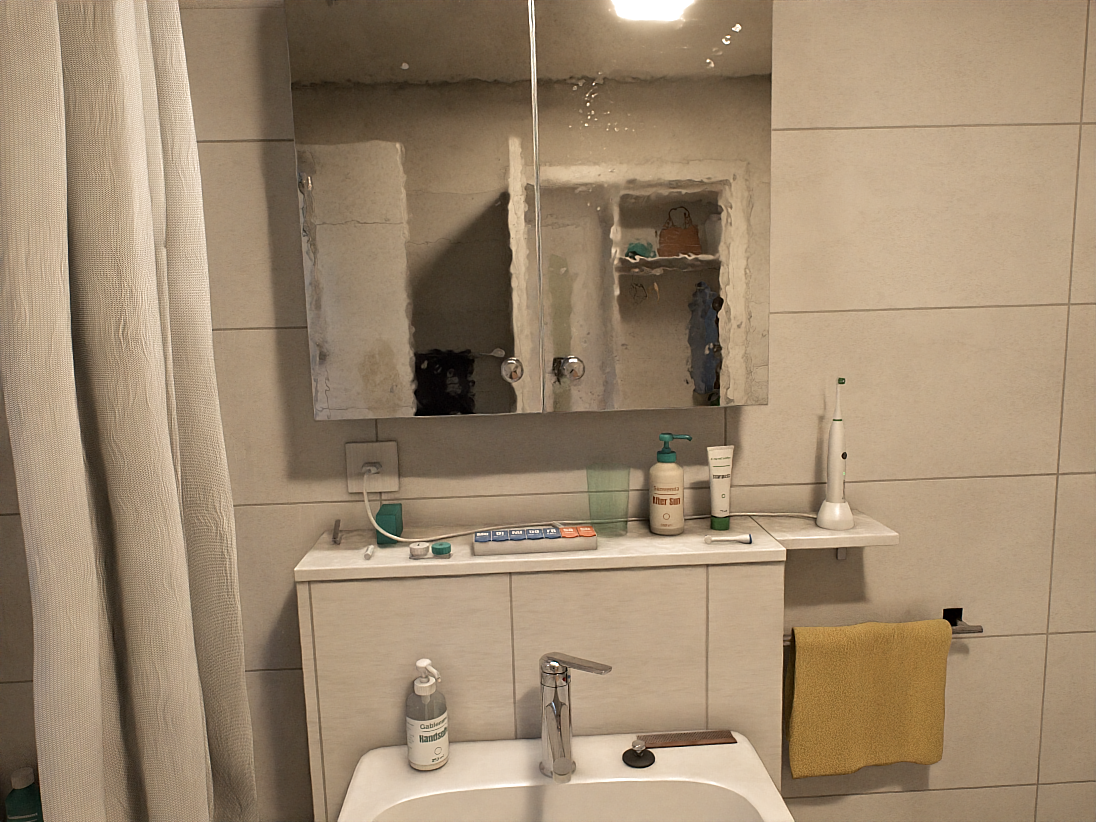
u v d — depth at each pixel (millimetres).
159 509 945
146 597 954
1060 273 1366
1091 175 1345
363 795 1102
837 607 1436
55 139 847
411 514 1377
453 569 1186
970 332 1374
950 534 1426
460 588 1199
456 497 1376
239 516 1365
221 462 1139
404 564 1183
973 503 1419
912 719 1403
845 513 1293
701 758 1168
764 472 1394
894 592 1437
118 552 954
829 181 1327
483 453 1367
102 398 920
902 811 1500
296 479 1360
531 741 1226
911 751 1409
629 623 1218
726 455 1303
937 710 1395
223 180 1285
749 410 1377
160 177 1049
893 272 1354
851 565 1426
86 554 901
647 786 1125
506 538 1212
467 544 1271
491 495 1379
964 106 1319
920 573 1434
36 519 867
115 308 903
